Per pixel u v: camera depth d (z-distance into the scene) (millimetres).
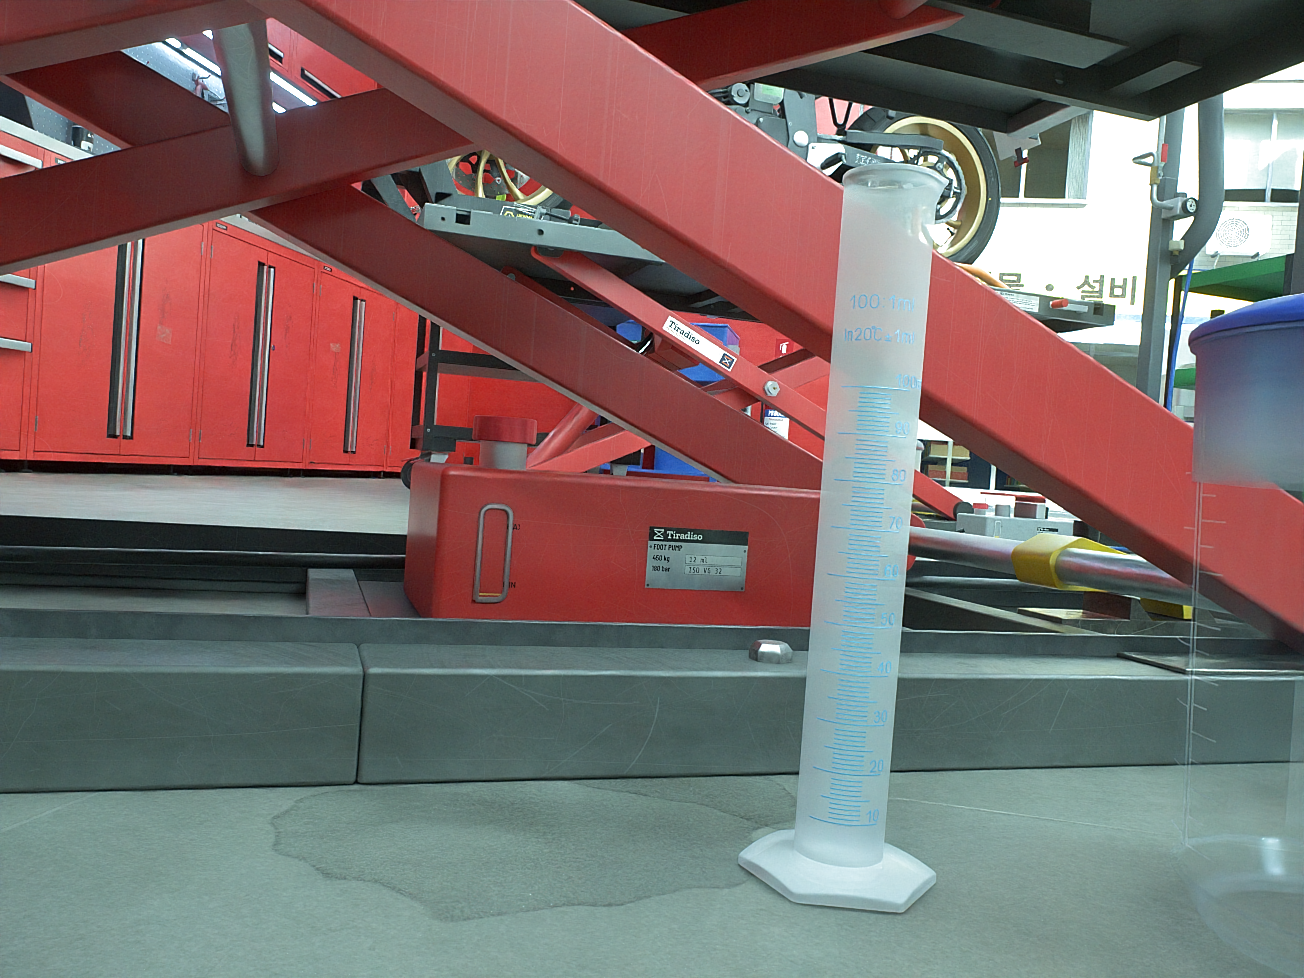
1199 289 3248
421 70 455
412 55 453
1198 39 1272
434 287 999
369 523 2000
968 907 356
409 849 371
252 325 4024
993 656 591
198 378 3733
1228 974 319
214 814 392
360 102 910
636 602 673
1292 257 2839
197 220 894
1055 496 603
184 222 886
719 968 299
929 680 521
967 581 1109
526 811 421
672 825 417
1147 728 565
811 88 1476
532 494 649
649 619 677
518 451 677
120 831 368
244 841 367
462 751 449
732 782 481
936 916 346
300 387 4391
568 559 658
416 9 453
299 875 342
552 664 472
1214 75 1310
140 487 2705
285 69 4430
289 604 918
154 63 4035
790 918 336
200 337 3724
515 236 2678
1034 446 563
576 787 457
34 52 482
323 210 965
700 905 341
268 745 424
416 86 469
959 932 335
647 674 474
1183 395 4643
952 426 570
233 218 3850
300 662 436
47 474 3051
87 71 900
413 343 5403
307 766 430
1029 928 342
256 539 965
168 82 920
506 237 2671
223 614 473
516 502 646
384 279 985
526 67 469
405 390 5354
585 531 661
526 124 470
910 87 1509
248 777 423
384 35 449
